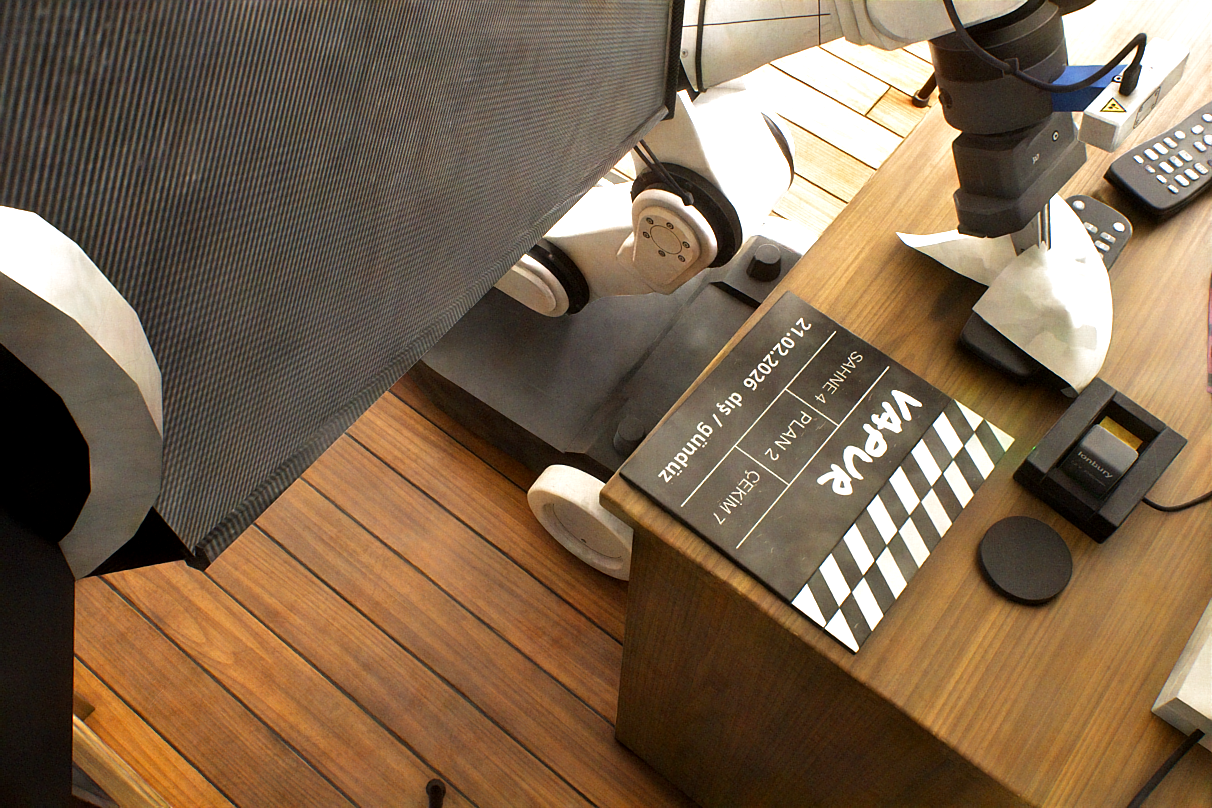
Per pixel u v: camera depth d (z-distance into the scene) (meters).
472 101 0.314
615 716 1.565
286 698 1.571
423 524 1.700
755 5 0.751
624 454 1.521
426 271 0.324
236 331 0.232
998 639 0.803
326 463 1.747
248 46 0.202
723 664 1.008
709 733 1.211
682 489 0.847
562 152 0.415
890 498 0.846
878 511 0.841
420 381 1.729
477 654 1.605
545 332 1.668
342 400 0.297
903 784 0.929
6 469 0.293
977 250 0.914
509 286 1.586
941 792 0.885
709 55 0.767
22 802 0.179
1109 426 0.867
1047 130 0.814
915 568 0.820
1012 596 0.812
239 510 0.258
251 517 0.260
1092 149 1.027
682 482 0.850
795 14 0.749
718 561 0.828
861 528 0.834
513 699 1.575
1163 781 0.757
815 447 0.866
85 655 1.596
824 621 0.799
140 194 0.187
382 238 0.286
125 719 1.553
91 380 0.179
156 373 0.201
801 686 0.918
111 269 0.186
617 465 1.516
